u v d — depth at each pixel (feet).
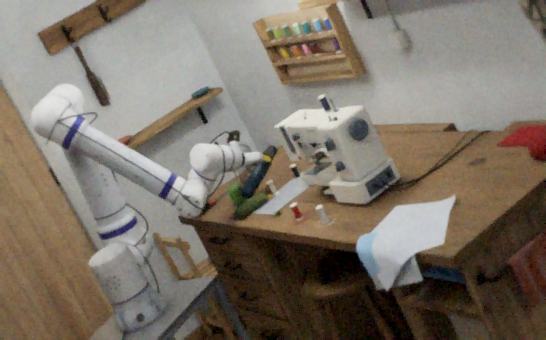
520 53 10.408
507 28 10.361
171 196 11.513
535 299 9.073
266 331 13.530
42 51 14.494
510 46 10.469
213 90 15.481
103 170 12.066
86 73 14.842
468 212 9.439
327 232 10.601
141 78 15.295
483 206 9.406
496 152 10.444
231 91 15.953
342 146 10.578
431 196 10.188
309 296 12.804
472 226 9.131
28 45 14.387
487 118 11.382
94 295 14.961
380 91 12.742
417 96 12.189
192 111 15.748
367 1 11.957
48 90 14.548
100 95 14.806
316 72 13.621
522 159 9.973
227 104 16.067
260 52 14.580
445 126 11.886
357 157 10.660
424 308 9.878
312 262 12.820
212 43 15.587
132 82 15.220
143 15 15.298
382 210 10.451
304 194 12.015
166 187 11.487
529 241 9.346
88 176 11.997
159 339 11.398
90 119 14.884
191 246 15.771
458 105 11.664
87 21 14.749
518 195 9.272
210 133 15.916
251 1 14.018
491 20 10.483
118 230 12.173
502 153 10.346
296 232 11.014
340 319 13.057
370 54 12.484
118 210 12.188
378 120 13.130
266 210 12.111
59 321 14.688
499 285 9.159
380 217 10.307
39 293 14.528
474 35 10.810
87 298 14.905
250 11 14.184
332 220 10.844
